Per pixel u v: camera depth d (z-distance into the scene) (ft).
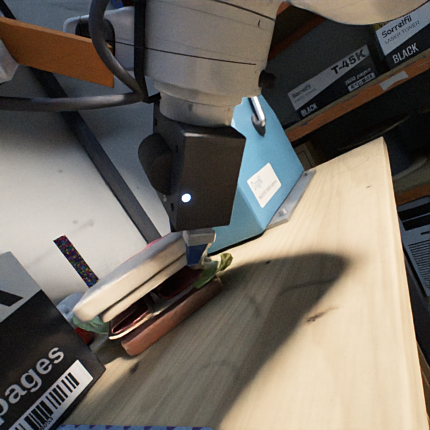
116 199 2.803
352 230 0.836
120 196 2.745
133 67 0.592
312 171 1.885
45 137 2.450
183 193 0.676
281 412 0.415
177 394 0.571
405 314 0.501
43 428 0.654
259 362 0.533
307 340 0.521
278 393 0.448
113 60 0.541
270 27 0.598
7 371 0.640
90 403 0.711
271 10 0.574
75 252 1.377
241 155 0.696
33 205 2.199
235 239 1.267
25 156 2.272
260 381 0.490
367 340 0.453
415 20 2.824
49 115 2.544
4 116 2.247
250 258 1.061
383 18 0.472
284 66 4.766
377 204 0.913
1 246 1.957
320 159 4.026
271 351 0.544
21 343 0.680
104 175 2.704
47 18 2.868
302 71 4.706
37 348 0.703
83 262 1.391
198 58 0.544
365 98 3.144
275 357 0.524
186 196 0.683
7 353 0.652
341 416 0.366
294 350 0.515
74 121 2.560
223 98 0.639
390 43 2.959
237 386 0.507
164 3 0.509
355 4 0.406
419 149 4.460
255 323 0.657
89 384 0.769
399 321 0.458
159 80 0.575
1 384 0.623
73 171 2.548
